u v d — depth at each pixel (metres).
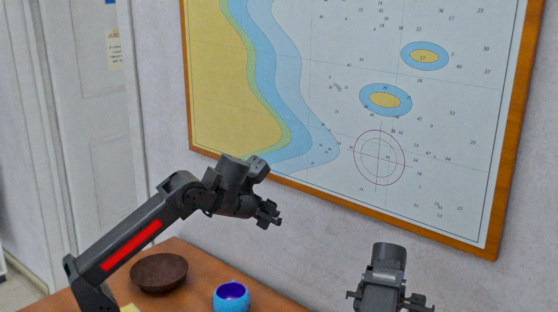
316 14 1.171
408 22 1.029
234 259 1.678
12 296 2.976
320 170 1.292
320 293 1.448
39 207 2.675
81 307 0.865
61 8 2.463
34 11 2.411
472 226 1.057
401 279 0.847
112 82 2.778
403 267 0.939
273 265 1.553
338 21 1.137
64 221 2.785
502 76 0.937
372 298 0.801
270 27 1.273
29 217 2.842
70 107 2.618
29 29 2.403
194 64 1.508
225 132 1.499
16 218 2.990
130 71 1.758
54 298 1.523
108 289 0.923
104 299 0.882
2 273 3.042
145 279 1.606
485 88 0.963
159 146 1.792
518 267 1.039
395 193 1.160
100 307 0.890
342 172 1.246
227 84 1.436
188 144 1.675
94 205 2.870
